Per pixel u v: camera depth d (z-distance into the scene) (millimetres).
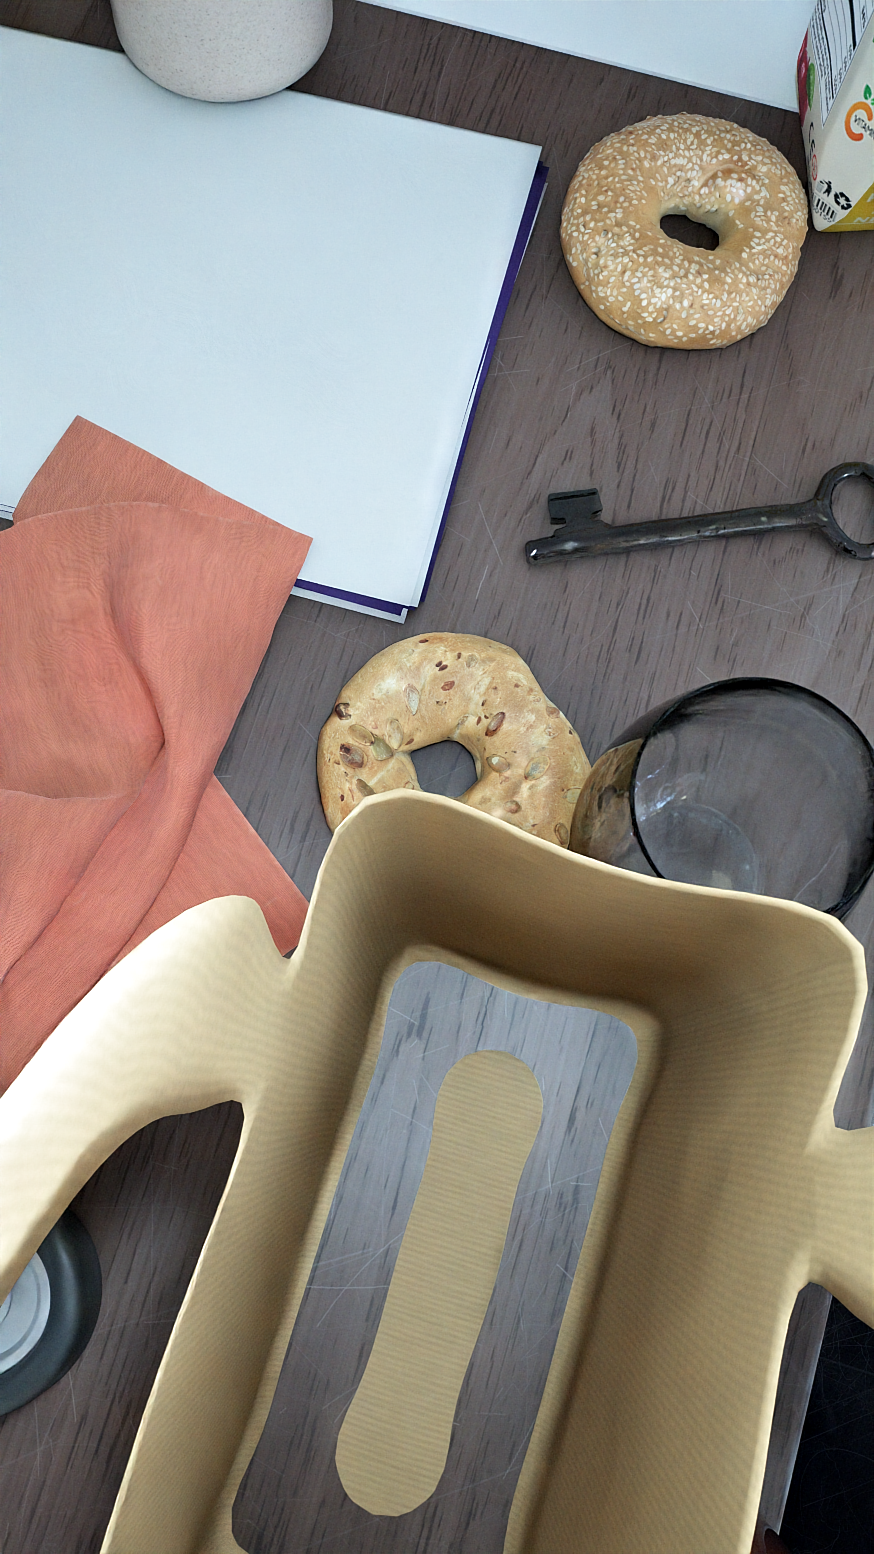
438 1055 420
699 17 509
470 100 502
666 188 470
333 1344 400
